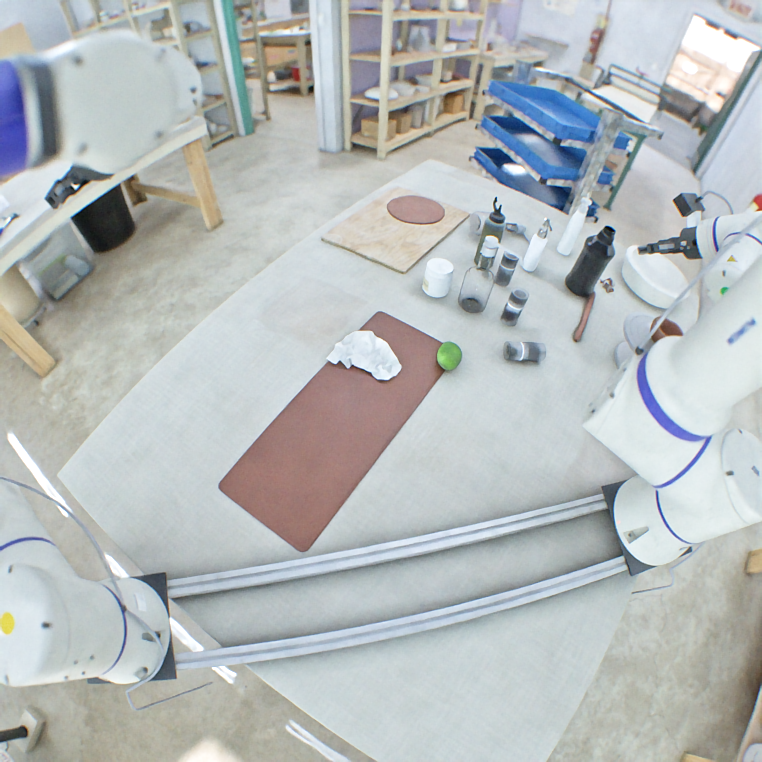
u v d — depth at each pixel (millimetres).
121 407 821
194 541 710
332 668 632
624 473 763
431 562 699
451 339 885
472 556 702
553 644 640
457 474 760
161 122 184
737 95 2060
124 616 515
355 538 715
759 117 1600
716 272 445
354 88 2272
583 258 857
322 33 1712
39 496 1580
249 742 1239
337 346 861
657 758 1156
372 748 581
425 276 900
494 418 807
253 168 2630
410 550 676
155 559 696
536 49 3094
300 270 976
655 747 1175
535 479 757
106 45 114
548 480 756
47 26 1767
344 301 929
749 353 277
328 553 705
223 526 721
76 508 1560
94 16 1595
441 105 2869
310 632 654
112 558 1482
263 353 868
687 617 1374
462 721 596
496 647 642
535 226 1090
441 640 648
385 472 761
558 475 760
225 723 1263
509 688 614
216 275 2086
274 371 849
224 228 2278
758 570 1358
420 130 2731
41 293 2141
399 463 768
